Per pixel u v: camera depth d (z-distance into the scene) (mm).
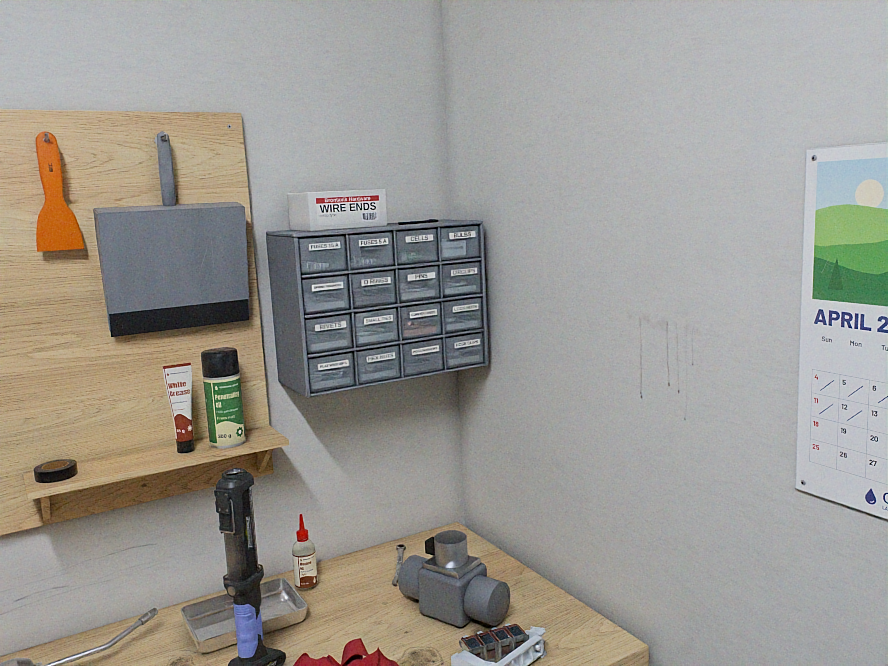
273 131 1519
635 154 1234
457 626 1398
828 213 964
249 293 1515
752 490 1123
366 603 1501
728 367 1131
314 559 1560
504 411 1653
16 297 1320
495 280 1619
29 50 1303
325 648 1360
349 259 1459
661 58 1166
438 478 1811
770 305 1057
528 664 1274
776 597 1112
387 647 1353
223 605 1500
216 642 1363
